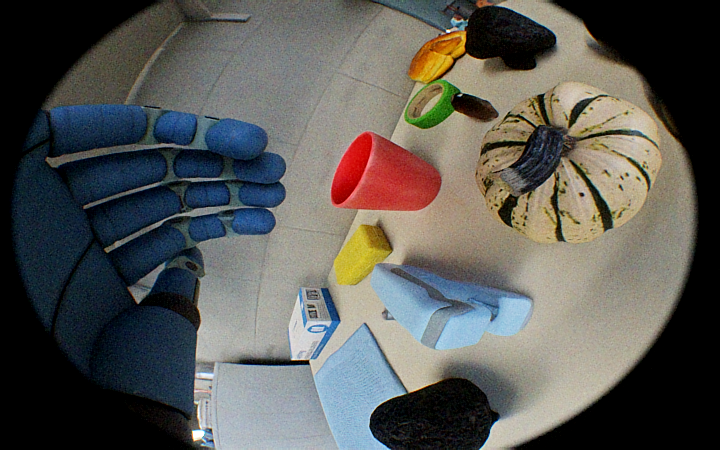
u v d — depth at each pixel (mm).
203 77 199
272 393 392
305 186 349
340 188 237
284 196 74
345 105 300
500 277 110
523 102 59
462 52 160
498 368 71
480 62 145
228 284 391
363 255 240
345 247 301
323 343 332
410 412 53
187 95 207
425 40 253
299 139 309
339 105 297
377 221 305
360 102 303
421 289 101
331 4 162
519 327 76
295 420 277
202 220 62
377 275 166
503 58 94
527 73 93
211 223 63
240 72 217
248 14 132
